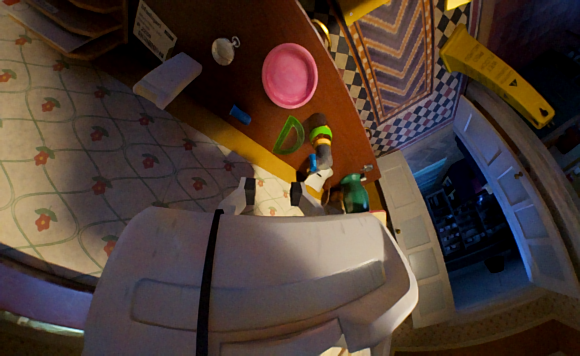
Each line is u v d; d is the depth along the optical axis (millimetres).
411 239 1203
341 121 351
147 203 132
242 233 62
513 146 459
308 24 171
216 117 303
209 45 167
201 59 181
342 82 262
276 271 54
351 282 61
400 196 1455
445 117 1178
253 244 60
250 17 150
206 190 233
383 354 655
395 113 1197
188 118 233
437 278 879
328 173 545
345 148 444
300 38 189
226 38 167
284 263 58
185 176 202
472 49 420
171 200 168
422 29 559
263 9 145
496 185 697
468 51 450
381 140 1540
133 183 118
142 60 131
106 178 82
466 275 2137
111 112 92
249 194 102
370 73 889
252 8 140
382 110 1176
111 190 86
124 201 101
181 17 114
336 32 672
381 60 797
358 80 948
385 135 1469
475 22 368
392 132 1427
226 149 305
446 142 1562
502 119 507
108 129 88
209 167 253
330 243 74
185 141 217
